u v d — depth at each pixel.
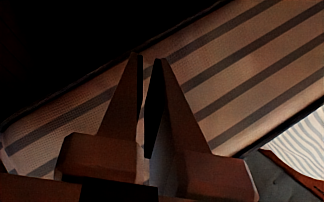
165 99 0.108
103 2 0.643
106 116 0.089
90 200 0.053
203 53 0.280
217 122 0.275
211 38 0.283
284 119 0.291
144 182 0.262
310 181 2.298
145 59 0.274
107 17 0.659
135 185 0.059
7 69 1.482
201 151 0.084
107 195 0.055
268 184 2.201
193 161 0.073
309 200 2.240
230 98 0.279
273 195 2.195
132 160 0.069
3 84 1.538
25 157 0.251
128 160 0.069
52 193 0.054
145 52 0.277
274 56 0.288
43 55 1.588
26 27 1.369
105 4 0.644
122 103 0.097
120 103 0.097
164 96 0.111
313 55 0.296
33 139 0.252
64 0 0.688
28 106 0.259
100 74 0.271
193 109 0.273
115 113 0.091
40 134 0.253
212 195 0.068
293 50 0.292
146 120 0.127
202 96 0.275
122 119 0.089
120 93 0.102
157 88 0.114
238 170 0.074
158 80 0.119
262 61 0.286
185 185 0.068
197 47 0.280
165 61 0.132
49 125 0.255
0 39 1.313
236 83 0.280
